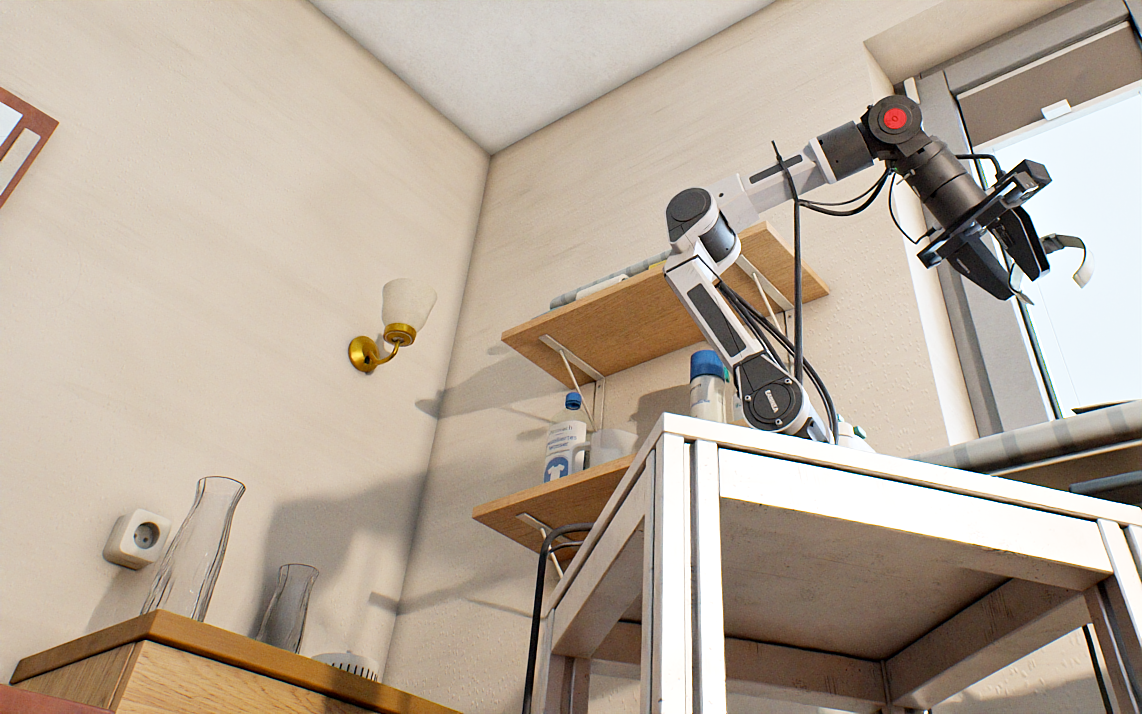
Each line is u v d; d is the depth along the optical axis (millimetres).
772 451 662
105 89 1833
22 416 1503
